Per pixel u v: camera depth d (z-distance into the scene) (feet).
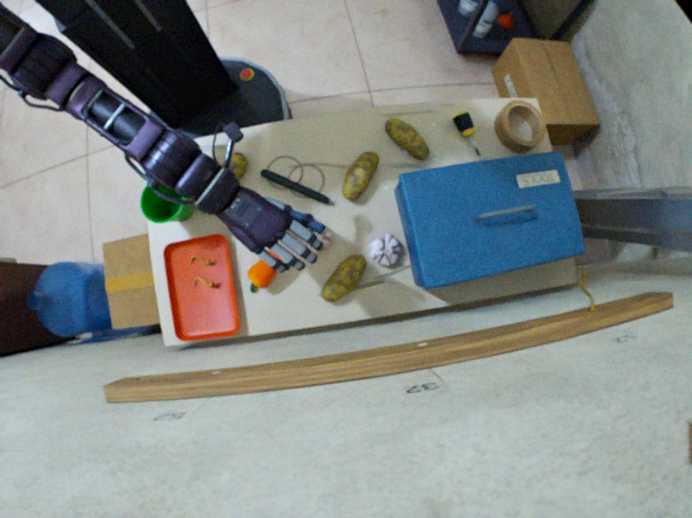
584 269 3.938
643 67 2.668
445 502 0.448
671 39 2.060
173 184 1.568
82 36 2.274
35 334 4.423
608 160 3.895
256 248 1.691
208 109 4.279
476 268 2.087
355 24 4.913
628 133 3.338
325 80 4.961
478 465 0.524
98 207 5.264
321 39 4.959
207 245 2.550
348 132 2.473
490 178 2.074
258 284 2.406
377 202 2.461
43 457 0.747
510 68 4.161
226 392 1.234
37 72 1.370
